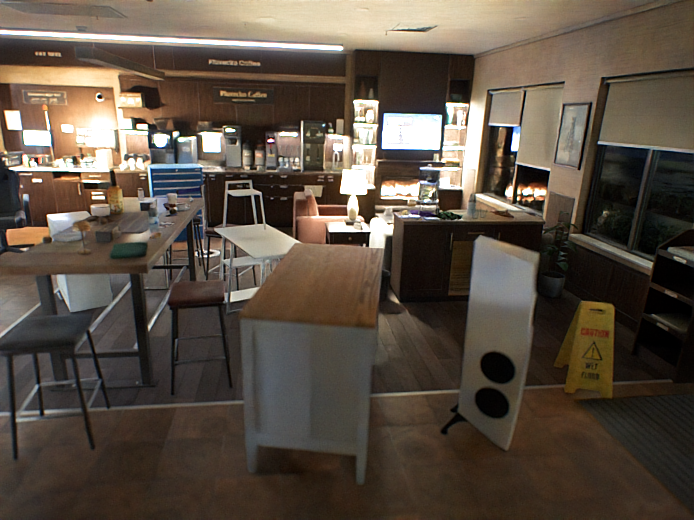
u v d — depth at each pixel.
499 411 2.544
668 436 2.745
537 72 5.600
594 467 2.486
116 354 3.009
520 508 2.210
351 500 2.228
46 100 7.002
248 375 2.204
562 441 2.680
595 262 4.597
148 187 6.955
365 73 7.222
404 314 4.333
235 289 4.821
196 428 2.699
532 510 2.201
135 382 3.113
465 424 2.804
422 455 2.537
